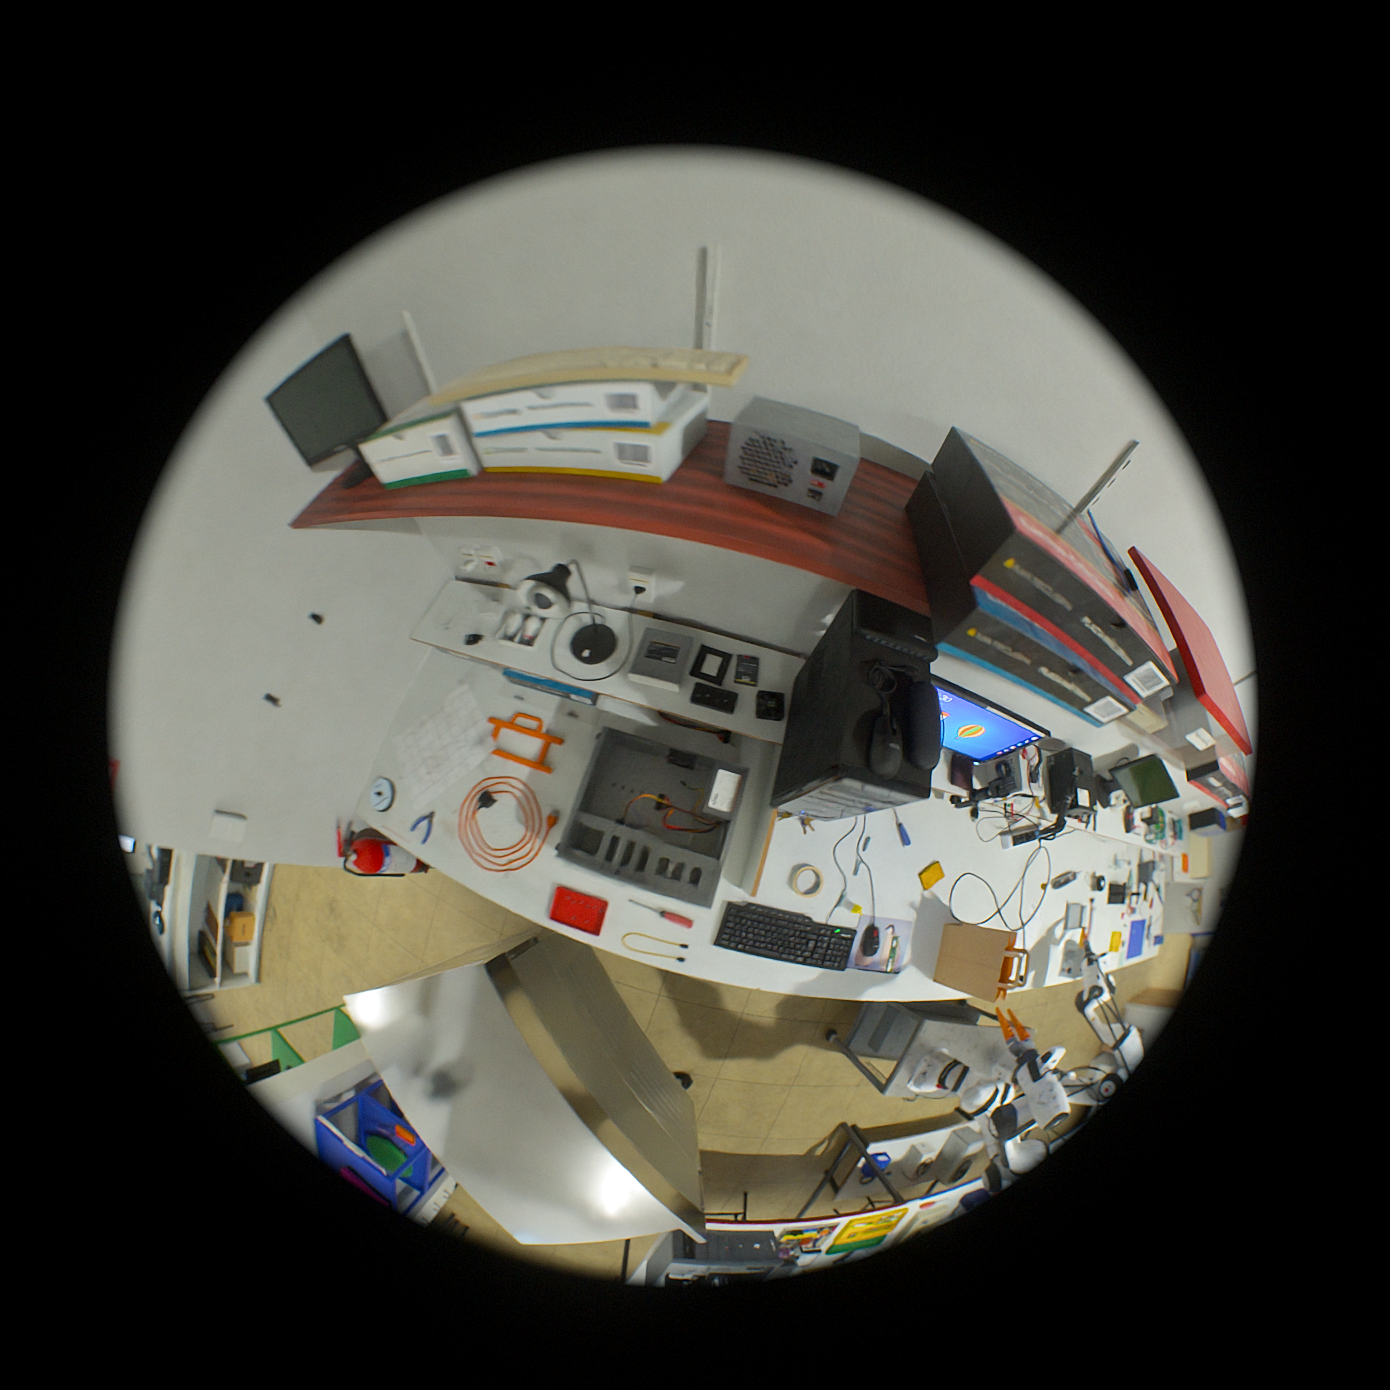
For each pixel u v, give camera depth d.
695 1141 0.715
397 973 1.270
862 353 0.289
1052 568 0.170
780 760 0.876
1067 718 0.764
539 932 0.973
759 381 0.389
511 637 1.011
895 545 0.347
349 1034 0.932
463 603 1.100
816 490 0.338
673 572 0.902
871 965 0.801
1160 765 0.511
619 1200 0.354
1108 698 0.214
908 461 0.422
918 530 0.345
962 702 0.614
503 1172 0.361
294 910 1.280
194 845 0.277
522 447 0.352
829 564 0.323
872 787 0.474
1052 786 0.845
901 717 0.510
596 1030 0.854
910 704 0.497
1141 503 0.188
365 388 0.270
